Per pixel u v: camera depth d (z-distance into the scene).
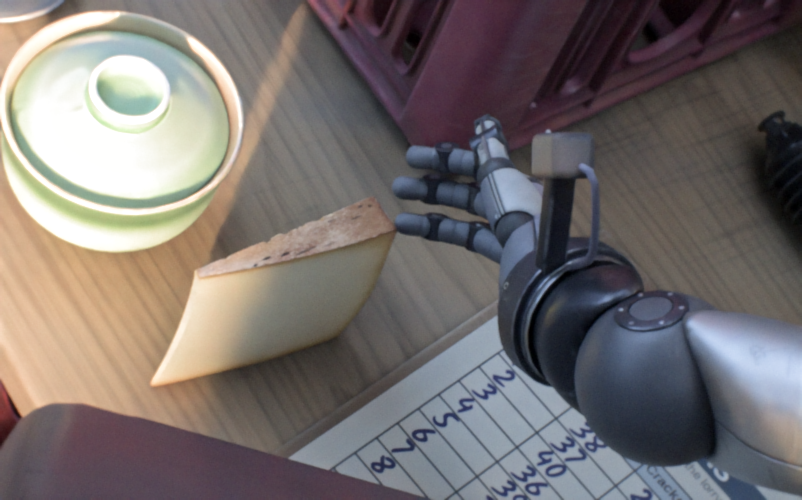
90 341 1.010
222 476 0.282
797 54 1.236
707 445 0.785
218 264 0.920
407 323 1.064
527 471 1.032
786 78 1.223
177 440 0.294
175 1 1.133
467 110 1.057
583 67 1.117
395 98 1.117
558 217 0.821
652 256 1.128
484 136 0.948
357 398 1.029
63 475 0.259
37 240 1.032
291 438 1.011
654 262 1.126
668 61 1.164
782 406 0.737
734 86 1.209
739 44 1.205
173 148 0.985
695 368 0.773
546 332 0.826
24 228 1.033
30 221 1.036
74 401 0.991
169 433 0.296
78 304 1.019
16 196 1.042
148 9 1.126
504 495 1.021
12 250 1.025
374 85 1.119
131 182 0.975
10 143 0.970
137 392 1.002
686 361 0.773
